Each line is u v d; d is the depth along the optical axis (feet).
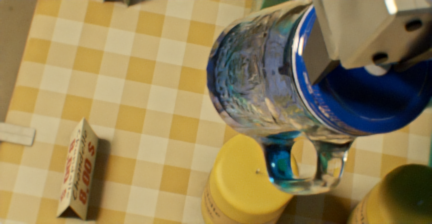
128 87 2.605
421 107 1.416
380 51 1.067
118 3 2.704
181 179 2.520
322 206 2.544
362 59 1.080
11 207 2.428
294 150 2.598
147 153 2.536
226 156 2.204
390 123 1.393
